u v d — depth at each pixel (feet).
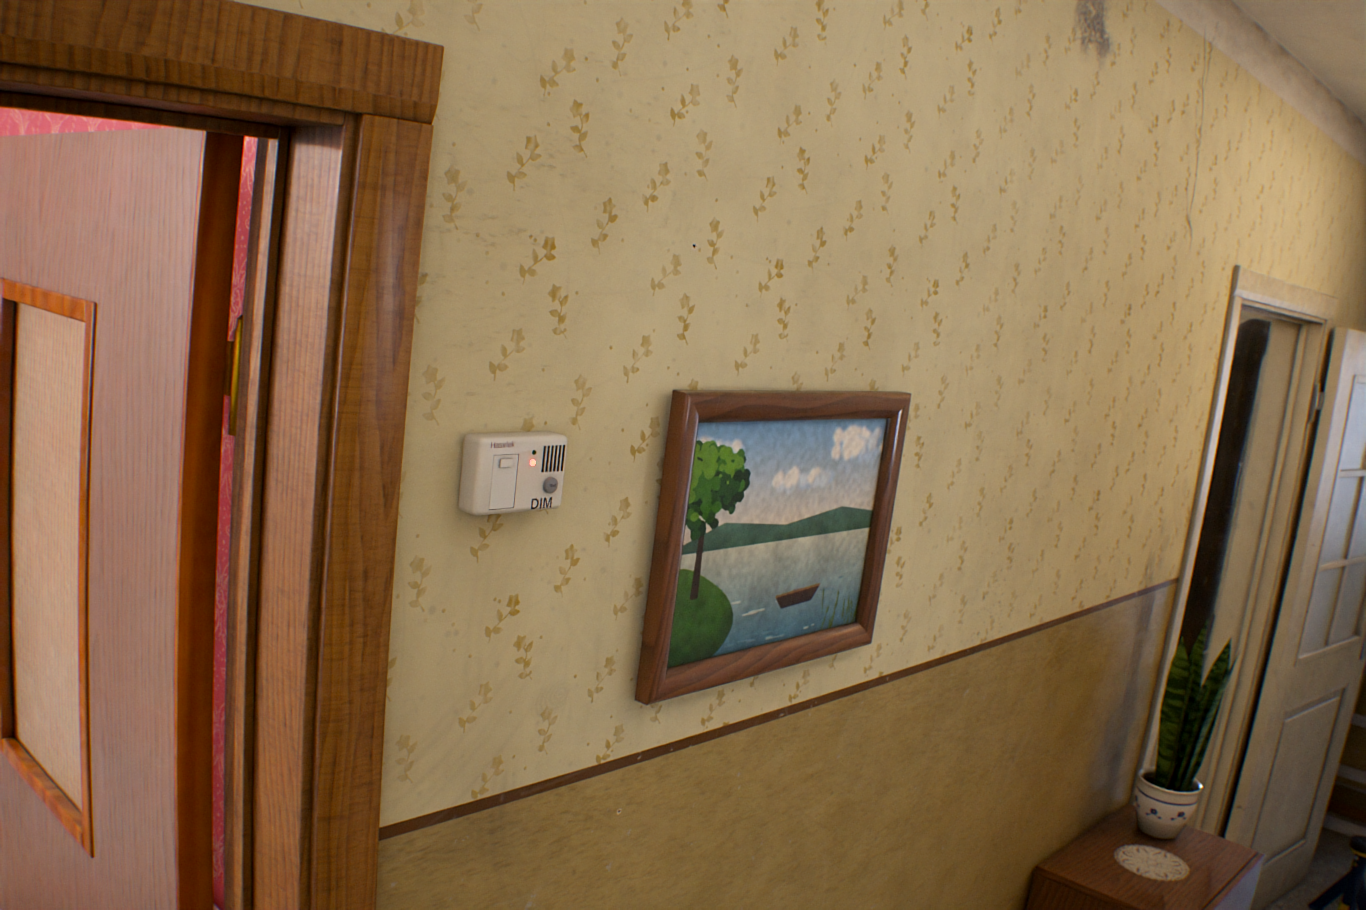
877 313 5.281
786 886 5.767
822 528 5.217
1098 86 6.443
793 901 5.850
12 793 5.147
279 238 3.445
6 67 2.501
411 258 3.409
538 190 3.757
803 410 4.860
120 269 3.911
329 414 3.371
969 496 6.263
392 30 3.241
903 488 5.752
